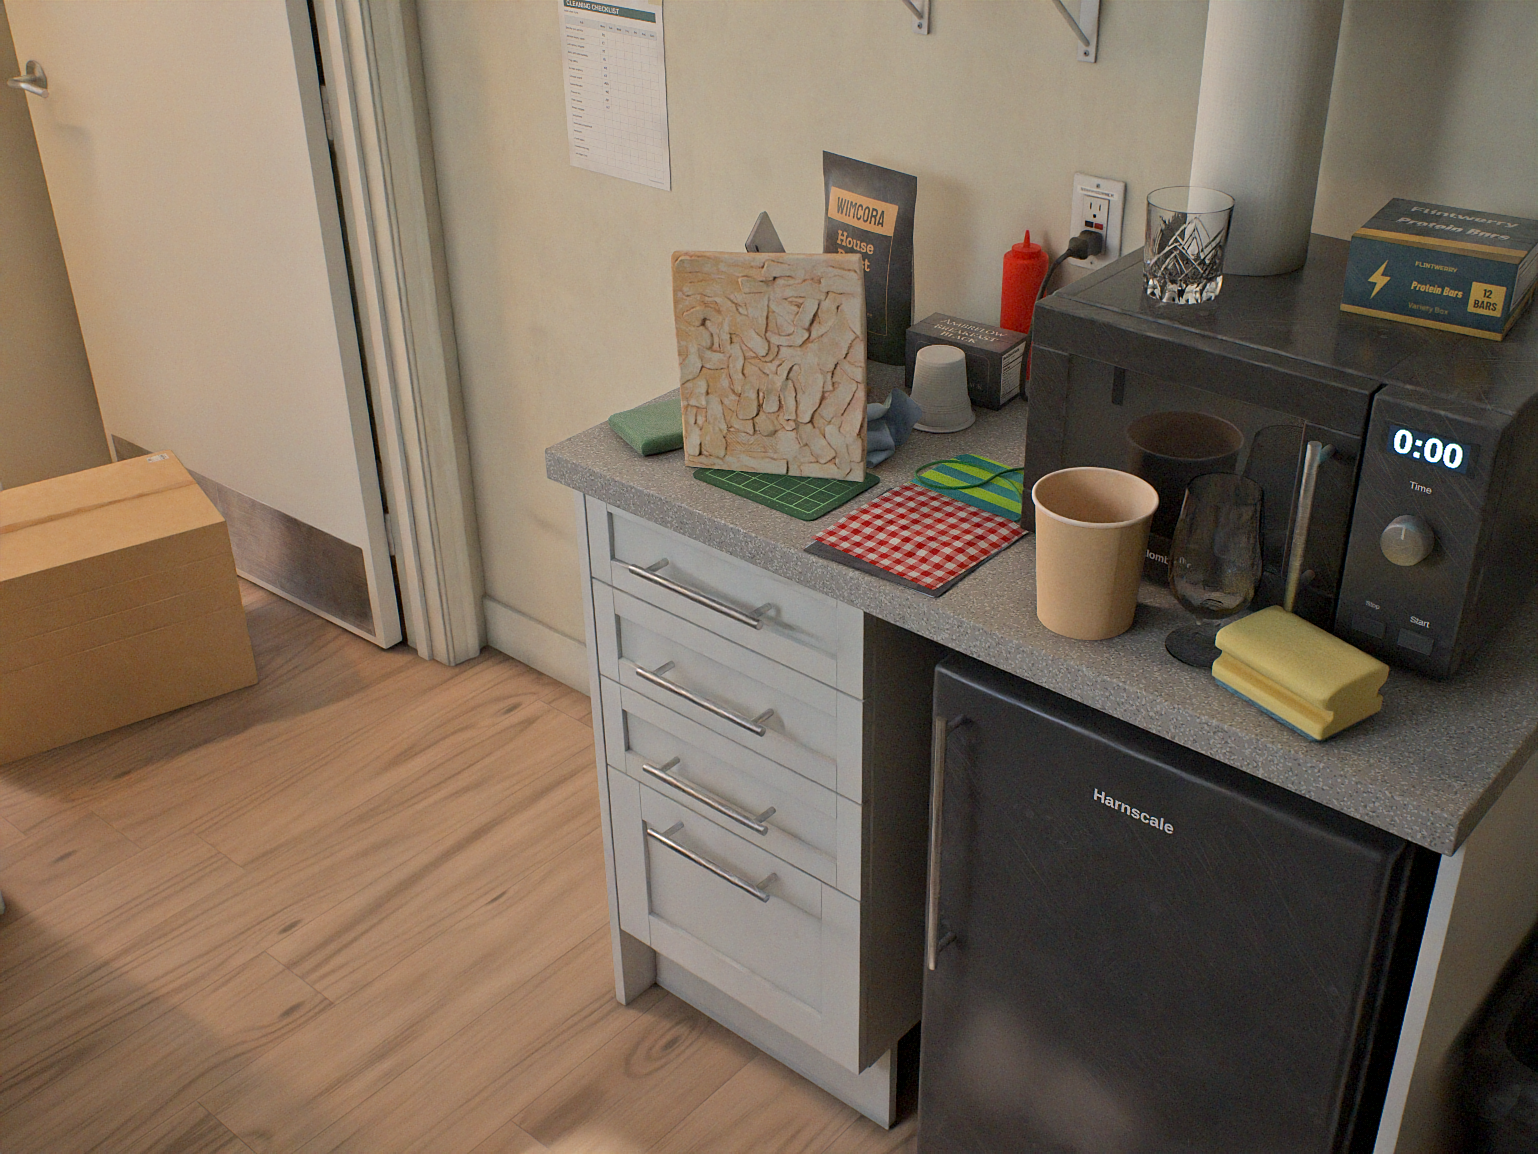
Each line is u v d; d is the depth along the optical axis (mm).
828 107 2261
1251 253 1700
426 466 3061
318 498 3242
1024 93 2054
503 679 3233
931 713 1998
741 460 1936
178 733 3096
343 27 2700
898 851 2045
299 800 2918
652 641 2099
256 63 2812
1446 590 1493
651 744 2188
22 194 3496
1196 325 1601
